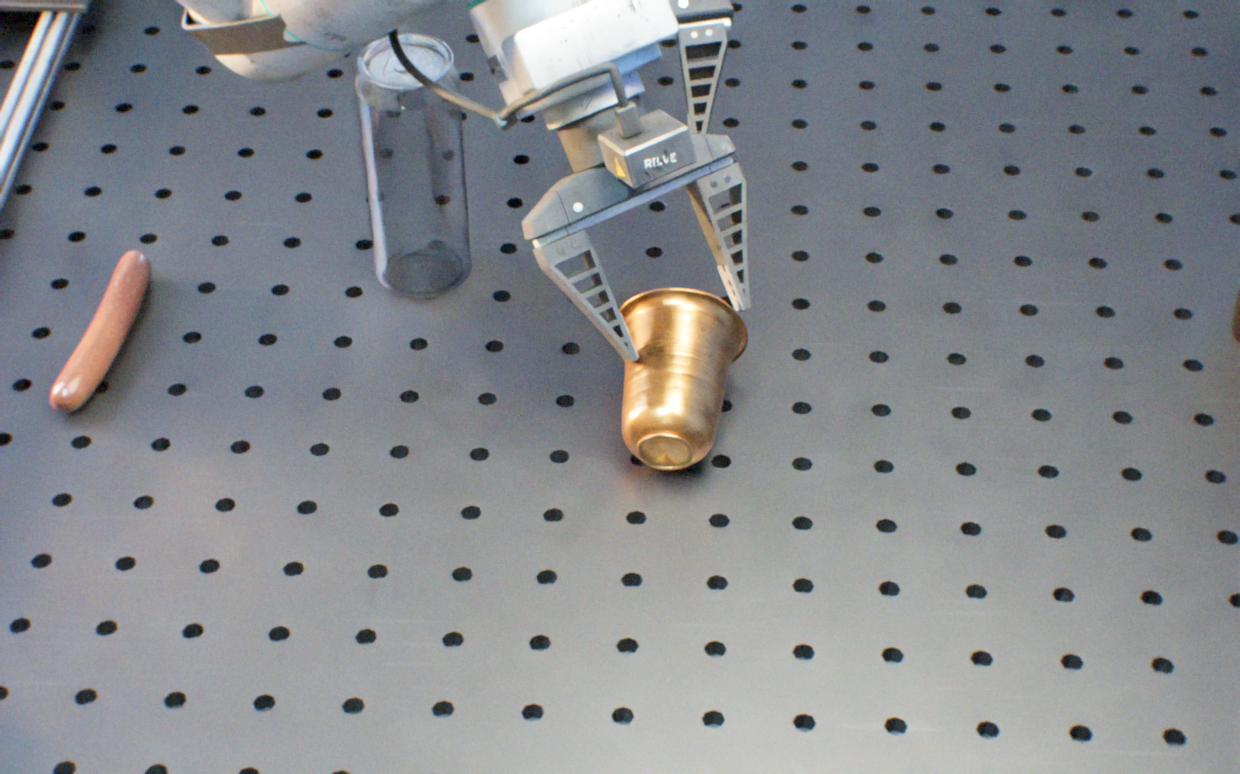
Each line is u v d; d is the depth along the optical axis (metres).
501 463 1.400
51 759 1.235
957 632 1.293
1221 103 1.666
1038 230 1.561
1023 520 1.357
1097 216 1.575
